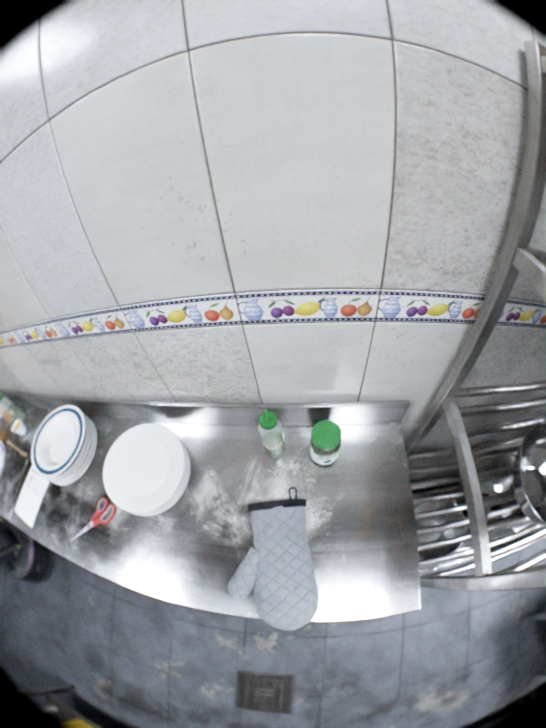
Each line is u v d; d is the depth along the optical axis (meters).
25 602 0.745
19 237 0.336
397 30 0.116
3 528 0.902
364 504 0.587
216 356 0.590
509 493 0.396
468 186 0.275
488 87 0.141
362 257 0.396
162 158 0.281
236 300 0.477
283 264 0.416
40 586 0.890
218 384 0.669
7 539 0.835
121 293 0.464
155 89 0.197
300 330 0.521
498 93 0.142
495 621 0.660
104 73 0.153
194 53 0.162
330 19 0.121
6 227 0.309
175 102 0.218
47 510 0.575
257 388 0.675
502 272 0.334
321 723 0.440
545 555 0.270
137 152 0.268
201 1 0.089
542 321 0.432
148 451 0.680
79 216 0.332
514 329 0.465
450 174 0.269
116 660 0.663
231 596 0.459
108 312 0.500
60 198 0.299
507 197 0.266
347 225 0.358
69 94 0.160
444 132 0.223
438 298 0.437
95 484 0.652
